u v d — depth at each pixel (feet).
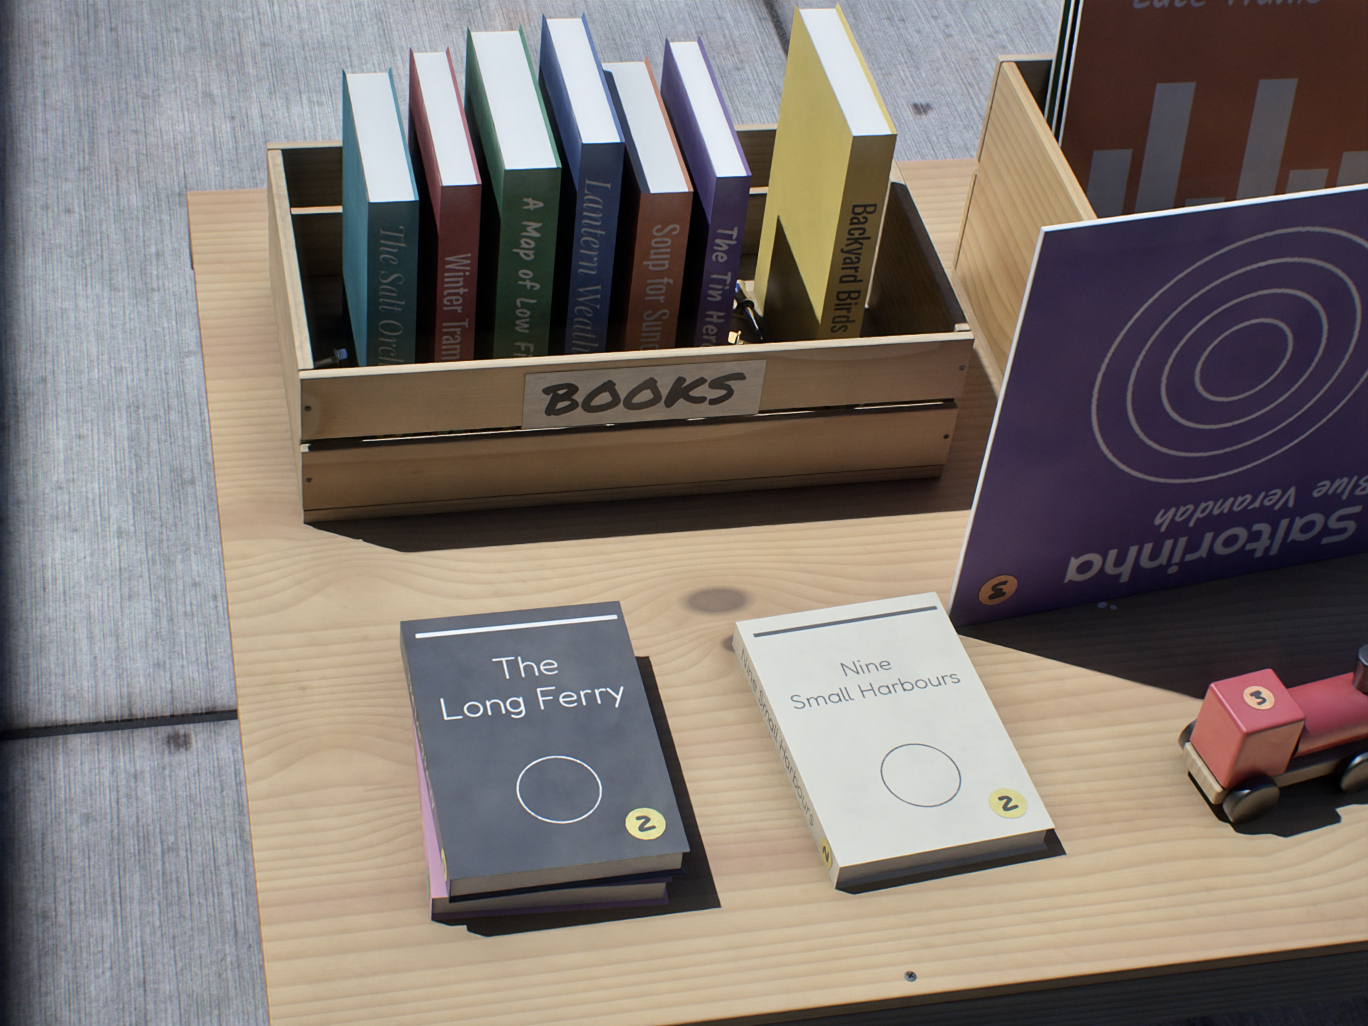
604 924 4.323
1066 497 4.770
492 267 4.877
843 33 5.050
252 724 4.576
